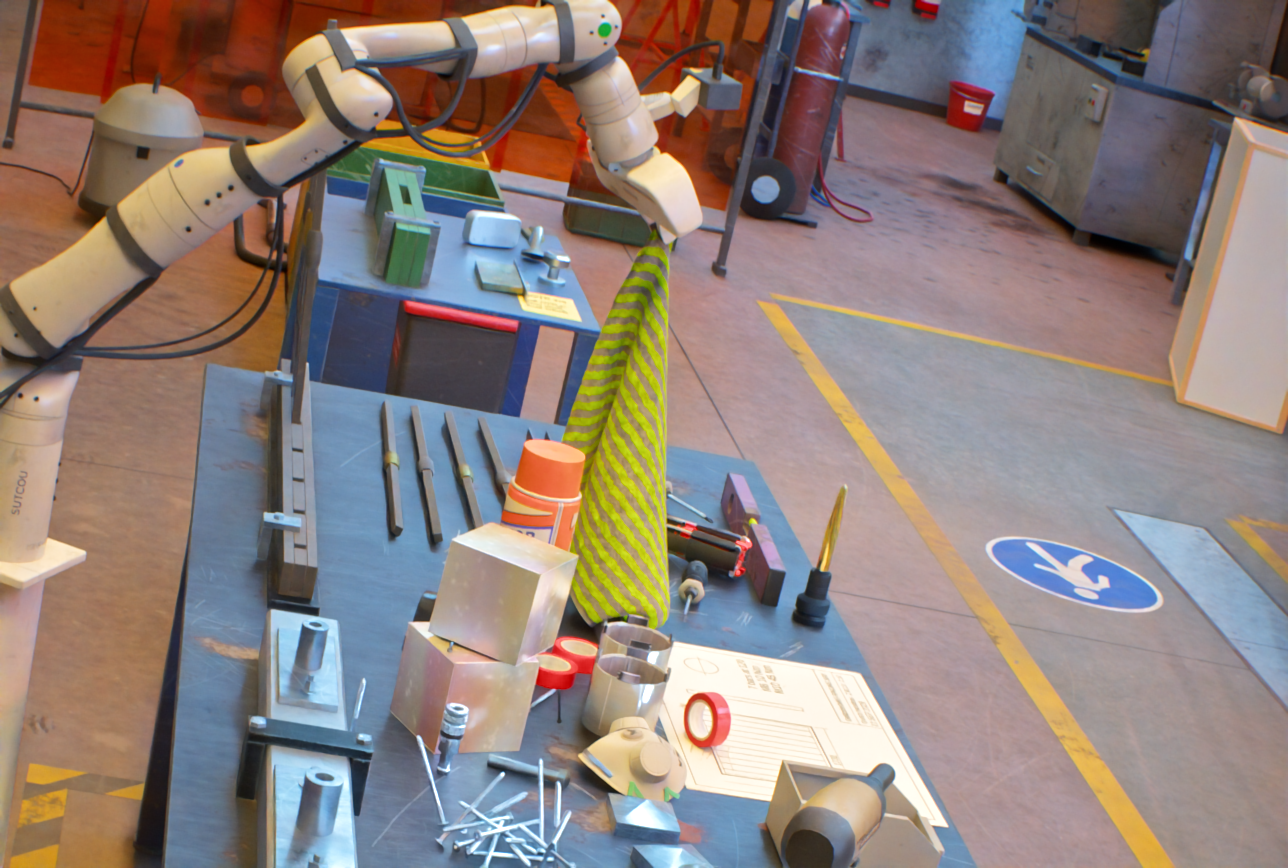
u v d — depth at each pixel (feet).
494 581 8.335
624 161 9.273
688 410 23.050
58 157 27.628
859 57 47.342
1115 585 20.979
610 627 9.176
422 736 8.507
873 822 6.897
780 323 27.285
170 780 7.838
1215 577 21.954
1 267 22.769
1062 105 38.452
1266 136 28.422
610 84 8.937
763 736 9.204
